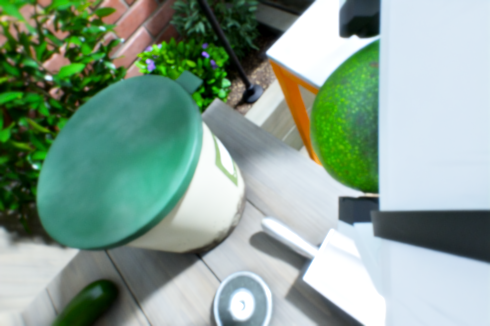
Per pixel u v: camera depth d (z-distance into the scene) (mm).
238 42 1309
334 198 410
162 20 1282
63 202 325
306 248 368
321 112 110
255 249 421
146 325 435
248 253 422
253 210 446
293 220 418
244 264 418
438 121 53
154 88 350
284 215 426
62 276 526
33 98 694
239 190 426
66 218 314
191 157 285
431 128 54
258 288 381
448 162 50
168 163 295
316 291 372
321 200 415
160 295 446
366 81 98
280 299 383
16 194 815
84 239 290
